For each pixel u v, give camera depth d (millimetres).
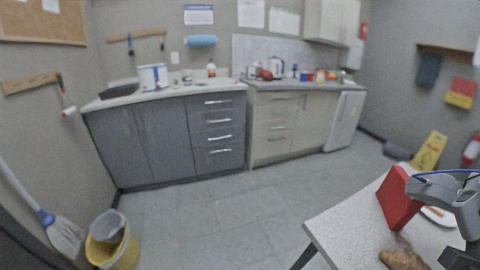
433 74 1120
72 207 642
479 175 92
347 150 1969
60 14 531
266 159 1711
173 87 1170
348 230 318
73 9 635
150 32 1181
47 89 541
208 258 878
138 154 1166
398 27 1395
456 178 1013
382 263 226
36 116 471
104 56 1142
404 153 1575
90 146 950
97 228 741
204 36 1275
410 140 1640
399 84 1661
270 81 1356
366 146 2052
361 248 271
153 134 1133
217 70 1565
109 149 1060
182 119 1155
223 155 1435
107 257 752
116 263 633
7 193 280
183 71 1322
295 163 1758
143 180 1294
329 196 1296
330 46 1813
